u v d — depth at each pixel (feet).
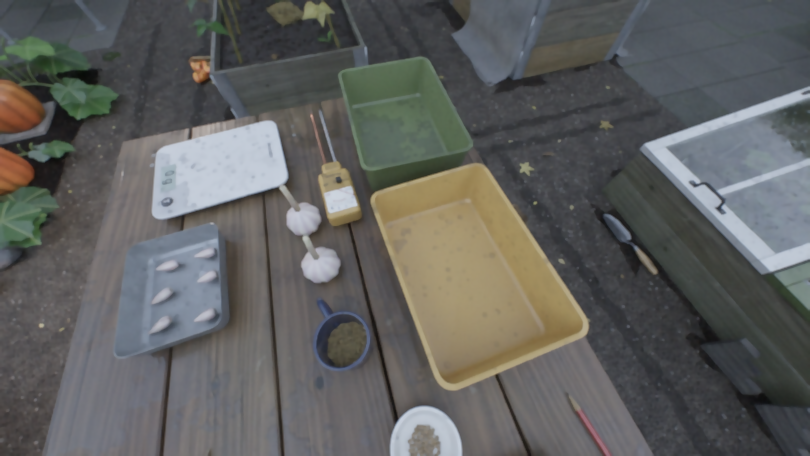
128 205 1.565
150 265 1.377
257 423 1.066
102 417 1.083
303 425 1.059
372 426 1.054
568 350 1.168
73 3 8.569
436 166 1.465
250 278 1.347
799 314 2.901
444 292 1.291
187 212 1.479
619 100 5.979
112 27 7.819
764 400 3.338
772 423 3.164
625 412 1.061
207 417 1.078
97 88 6.016
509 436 1.033
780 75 6.290
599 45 6.228
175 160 1.643
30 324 3.922
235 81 4.717
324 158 1.629
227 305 1.245
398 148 1.732
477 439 1.031
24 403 3.458
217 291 1.315
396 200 1.351
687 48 6.856
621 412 1.061
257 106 5.189
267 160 1.630
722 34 7.127
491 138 5.513
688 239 3.718
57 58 5.898
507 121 5.742
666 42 6.997
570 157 5.241
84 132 5.807
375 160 1.688
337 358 1.154
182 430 1.060
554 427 1.043
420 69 1.829
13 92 5.172
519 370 1.136
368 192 1.582
